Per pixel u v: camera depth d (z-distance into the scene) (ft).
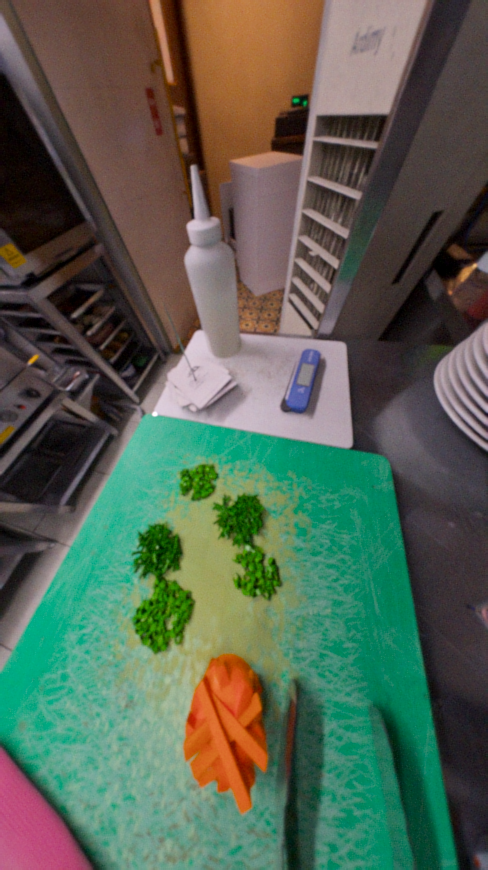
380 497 0.755
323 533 0.710
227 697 0.486
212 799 0.455
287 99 6.303
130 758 0.495
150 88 3.314
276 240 5.699
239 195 5.468
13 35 1.936
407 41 0.952
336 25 1.252
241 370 1.209
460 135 1.147
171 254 4.607
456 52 0.909
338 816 0.432
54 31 2.078
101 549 0.743
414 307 2.622
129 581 0.684
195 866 0.417
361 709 0.503
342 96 1.331
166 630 0.608
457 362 0.852
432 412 0.994
